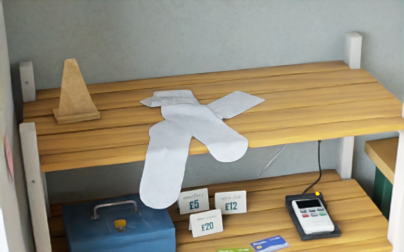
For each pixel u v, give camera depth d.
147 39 1.940
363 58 2.101
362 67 2.112
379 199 2.211
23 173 2.007
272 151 2.169
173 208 2.036
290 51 2.042
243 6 1.956
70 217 1.838
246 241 1.893
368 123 1.708
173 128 1.693
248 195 2.090
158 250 1.807
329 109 1.777
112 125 1.717
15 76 1.905
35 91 1.934
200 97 1.848
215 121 1.717
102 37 1.911
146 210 1.863
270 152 2.169
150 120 1.737
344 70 1.994
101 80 1.961
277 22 1.997
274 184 2.141
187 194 2.005
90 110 1.763
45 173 2.043
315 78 1.946
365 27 2.059
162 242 1.799
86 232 1.779
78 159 1.575
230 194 2.000
